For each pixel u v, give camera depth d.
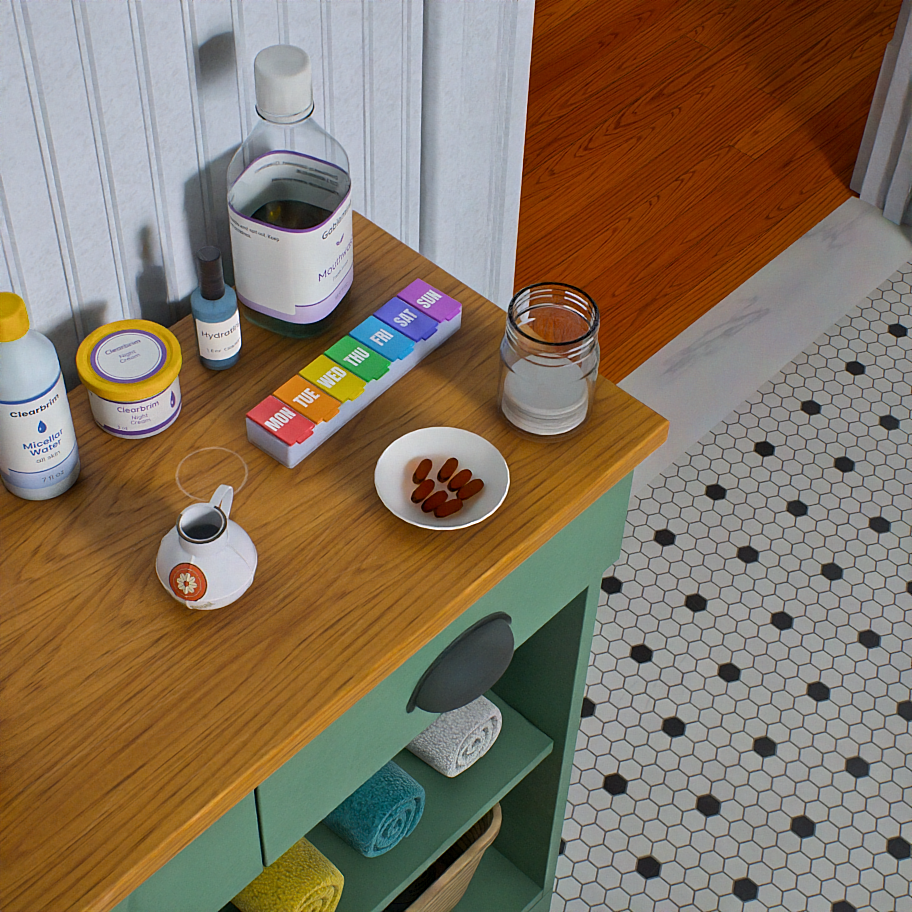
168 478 1.131
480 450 1.137
